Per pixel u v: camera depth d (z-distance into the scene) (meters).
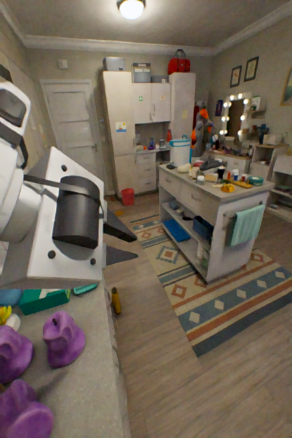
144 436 0.900
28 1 1.856
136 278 1.817
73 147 3.385
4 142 0.109
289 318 1.359
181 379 1.086
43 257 0.121
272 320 1.355
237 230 1.303
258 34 2.722
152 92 3.170
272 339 1.242
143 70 3.106
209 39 3.117
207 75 3.787
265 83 2.758
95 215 0.153
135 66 3.041
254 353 1.177
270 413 0.938
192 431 0.903
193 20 2.470
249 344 1.225
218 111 3.798
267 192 1.401
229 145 3.684
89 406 0.349
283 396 0.990
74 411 0.344
